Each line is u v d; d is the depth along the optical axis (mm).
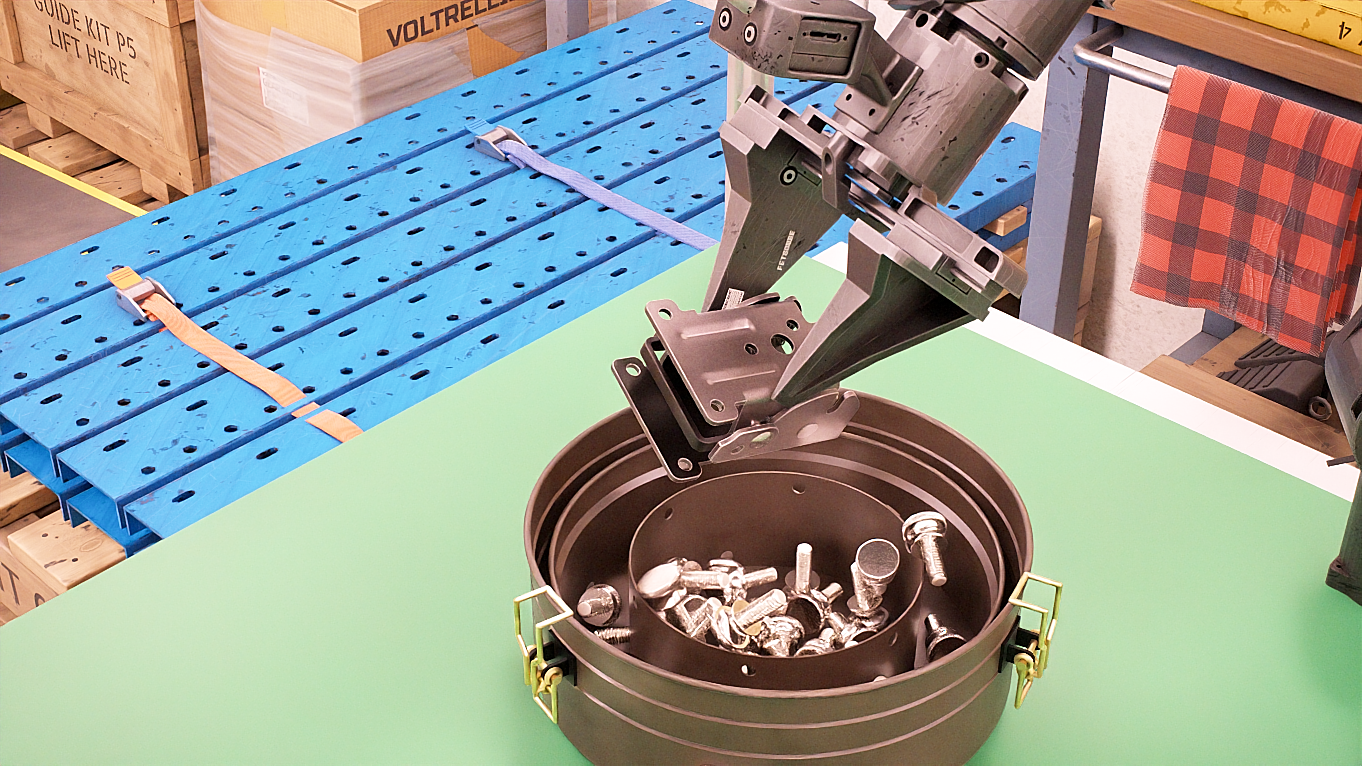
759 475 858
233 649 838
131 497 1580
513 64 2293
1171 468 954
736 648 752
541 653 739
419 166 2070
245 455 1623
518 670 828
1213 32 1498
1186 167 1499
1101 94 1663
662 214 1981
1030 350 1050
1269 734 796
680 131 2143
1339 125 1407
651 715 734
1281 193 1453
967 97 716
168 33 2545
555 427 982
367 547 899
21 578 1707
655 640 784
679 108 2193
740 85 1088
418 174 2054
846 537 864
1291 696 815
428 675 825
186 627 850
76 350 1760
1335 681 823
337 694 815
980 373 1025
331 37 2295
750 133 772
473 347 1767
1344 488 945
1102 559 893
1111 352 2307
